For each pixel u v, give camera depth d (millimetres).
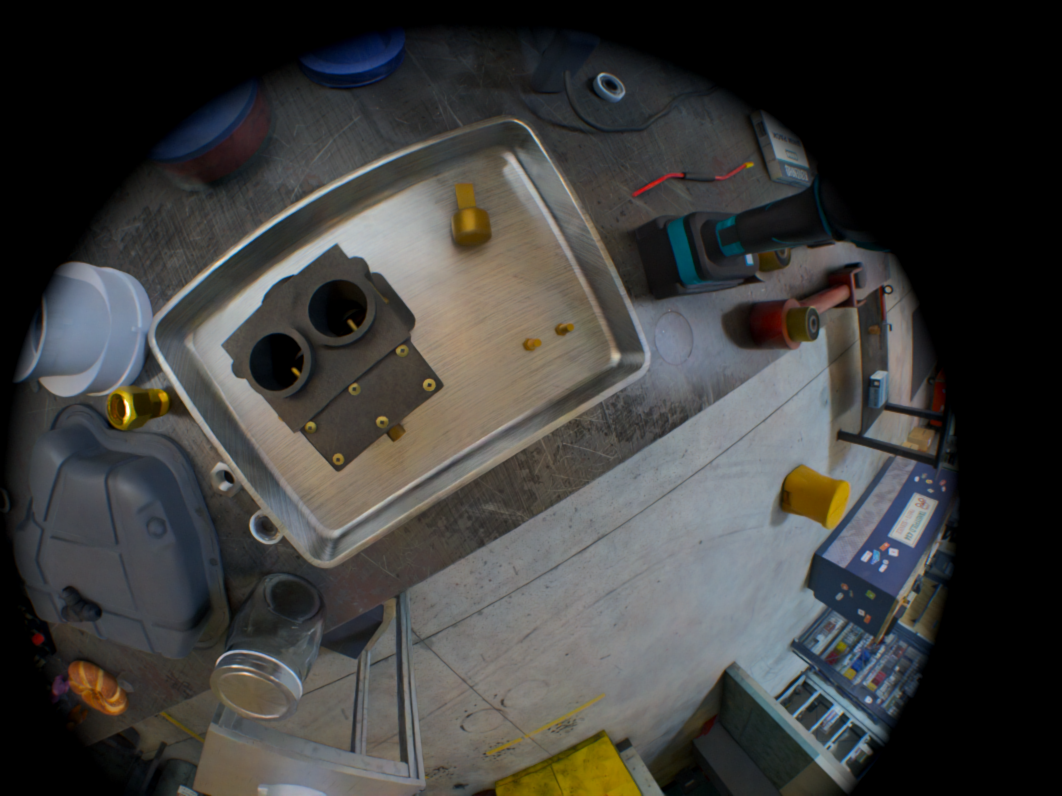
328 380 191
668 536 1626
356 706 998
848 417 1803
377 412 209
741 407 1464
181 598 237
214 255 192
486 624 1543
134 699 313
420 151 175
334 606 329
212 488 260
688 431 1429
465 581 1428
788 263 224
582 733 2219
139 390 179
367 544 271
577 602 1627
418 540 324
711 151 231
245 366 165
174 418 229
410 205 215
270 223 169
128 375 193
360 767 520
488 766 2120
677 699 2450
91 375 154
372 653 1466
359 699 1027
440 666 1584
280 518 250
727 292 302
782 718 1820
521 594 1522
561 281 264
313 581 314
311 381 189
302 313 163
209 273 170
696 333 312
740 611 2170
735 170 239
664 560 1683
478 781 2205
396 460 290
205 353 218
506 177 219
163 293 189
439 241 232
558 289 266
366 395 204
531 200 231
